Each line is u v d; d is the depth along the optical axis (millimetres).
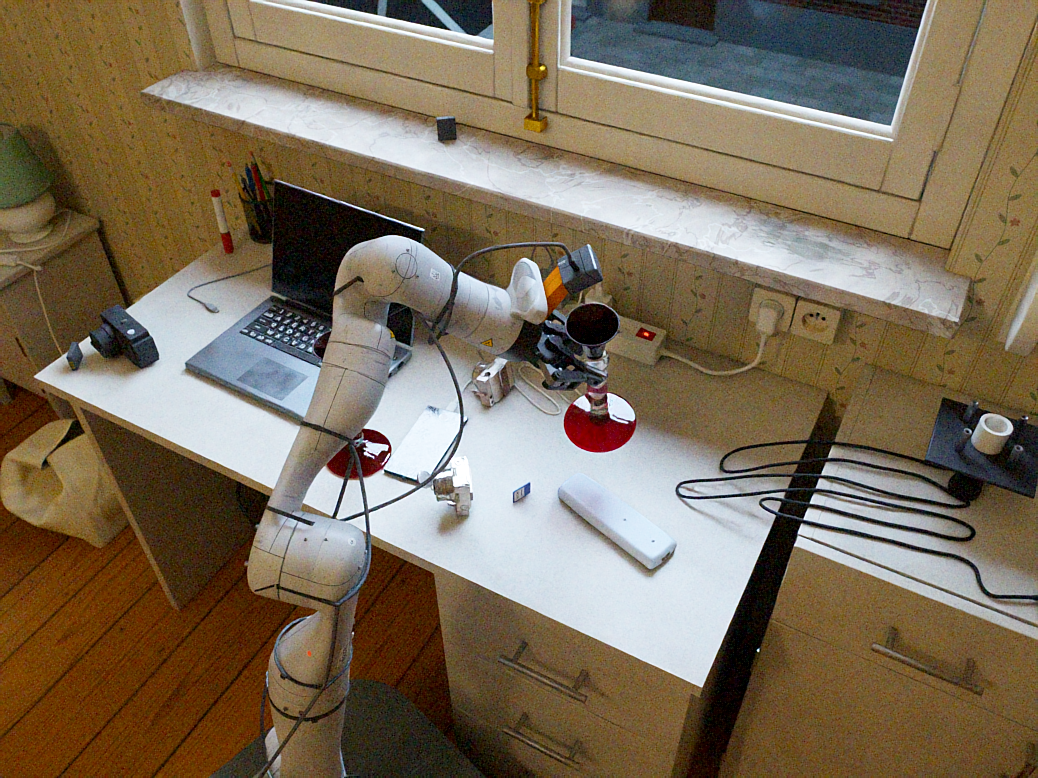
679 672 1106
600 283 1498
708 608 1173
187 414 1441
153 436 1420
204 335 1587
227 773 1456
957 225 1254
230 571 2105
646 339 1513
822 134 1270
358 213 1481
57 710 1851
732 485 1327
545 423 1423
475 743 1618
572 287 1002
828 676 1287
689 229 1323
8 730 1820
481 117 1539
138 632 1986
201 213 2020
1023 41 1075
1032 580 1107
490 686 1436
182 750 1789
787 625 1261
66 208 2292
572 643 1221
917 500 1197
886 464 1249
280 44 1661
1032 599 1080
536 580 1206
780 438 1397
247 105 1628
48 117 2080
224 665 1927
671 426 1417
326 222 1522
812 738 1405
